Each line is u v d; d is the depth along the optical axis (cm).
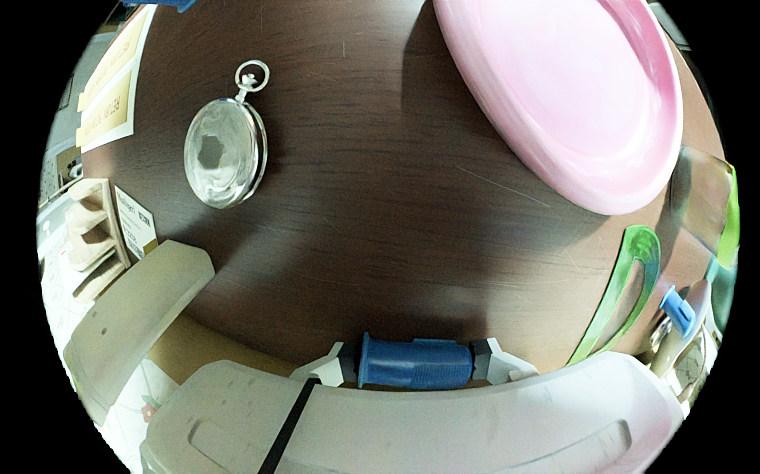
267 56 6.7
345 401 6.6
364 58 6.7
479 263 9.7
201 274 10.5
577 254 8.9
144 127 8.0
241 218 9.9
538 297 10.2
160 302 7.1
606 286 9.6
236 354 15.7
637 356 14.8
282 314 12.5
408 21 5.9
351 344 11.9
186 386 5.4
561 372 5.9
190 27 5.4
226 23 5.7
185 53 6.1
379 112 7.5
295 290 11.5
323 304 11.6
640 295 9.7
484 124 7.3
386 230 9.4
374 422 5.6
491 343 10.5
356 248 9.9
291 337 13.5
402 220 9.2
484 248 9.3
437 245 9.5
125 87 6.1
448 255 9.6
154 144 8.5
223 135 6.8
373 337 12.4
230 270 11.6
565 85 5.3
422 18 5.8
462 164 8.0
